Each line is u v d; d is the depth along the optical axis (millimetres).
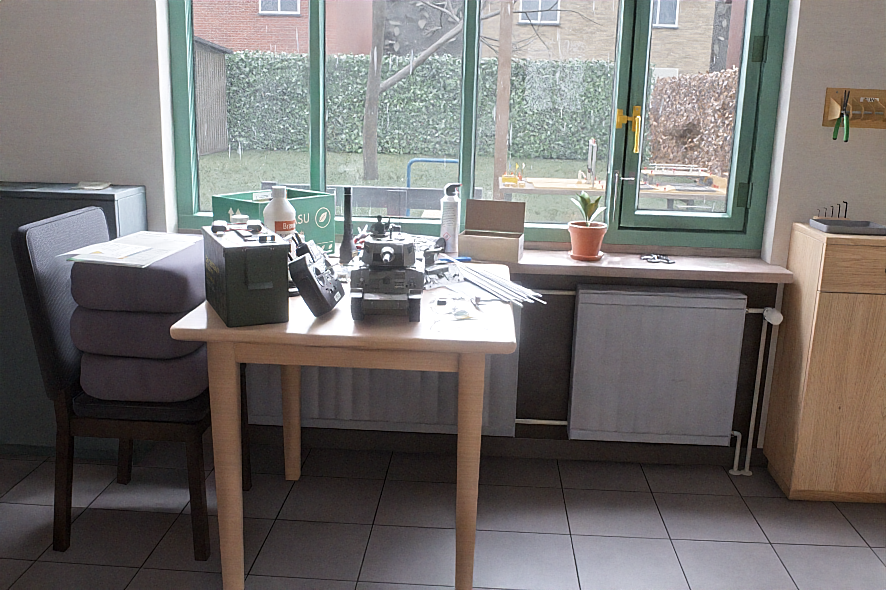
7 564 2215
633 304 2738
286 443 2721
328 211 2703
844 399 2572
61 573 2185
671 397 2812
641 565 2311
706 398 2806
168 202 2874
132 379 2127
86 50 2731
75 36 2722
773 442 2831
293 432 2710
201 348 2223
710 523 2551
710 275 2666
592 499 2688
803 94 2647
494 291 2246
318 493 2677
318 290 1938
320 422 2895
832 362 2546
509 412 2855
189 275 2080
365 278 1942
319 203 2664
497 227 2787
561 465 2931
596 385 2810
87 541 2346
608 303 2741
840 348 2534
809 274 2575
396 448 3004
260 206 2472
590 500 2681
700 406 2809
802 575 2276
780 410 2778
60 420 2188
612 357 2784
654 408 2822
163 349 2094
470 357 1911
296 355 1952
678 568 2300
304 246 1982
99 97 2766
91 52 2732
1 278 2674
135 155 2806
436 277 2330
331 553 2330
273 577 2205
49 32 2723
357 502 2626
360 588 2168
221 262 1873
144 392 2139
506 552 2361
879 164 2685
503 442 2977
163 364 2126
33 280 2099
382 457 2956
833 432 2599
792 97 2651
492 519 2544
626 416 2831
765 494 2748
